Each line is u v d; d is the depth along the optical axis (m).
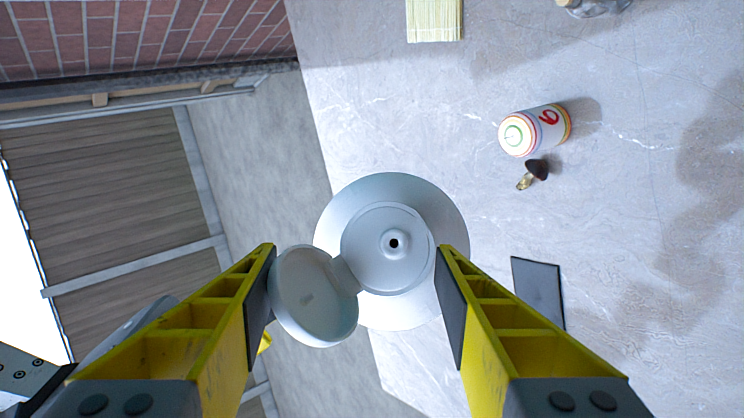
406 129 0.792
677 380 0.513
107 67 1.537
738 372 0.458
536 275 0.633
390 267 0.151
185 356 0.094
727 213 0.428
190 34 1.439
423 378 0.978
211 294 0.115
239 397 0.107
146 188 4.862
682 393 0.512
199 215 5.148
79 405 0.071
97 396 0.073
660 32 0.433
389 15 0.747
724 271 0.444
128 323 0.261
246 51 1.759
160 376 0.096
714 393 0.483
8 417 0.222
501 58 0.589
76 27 1.186
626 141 0.487
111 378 0.085
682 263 0.474
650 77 0.451
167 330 0.094
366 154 0.921
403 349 1.015
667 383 0.524
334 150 1.027
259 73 1.839
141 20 1.246
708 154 0.428
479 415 0.100
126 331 0.252
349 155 0.978
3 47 1.191
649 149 0.470
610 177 0.512
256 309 0.120
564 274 0.600
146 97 2.865
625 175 0.498
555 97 0.541
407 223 0.154
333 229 0.182
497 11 0.575
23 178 4.280
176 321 0.102
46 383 0.239
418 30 0.685
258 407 5.397
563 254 0.593
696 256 0.461
